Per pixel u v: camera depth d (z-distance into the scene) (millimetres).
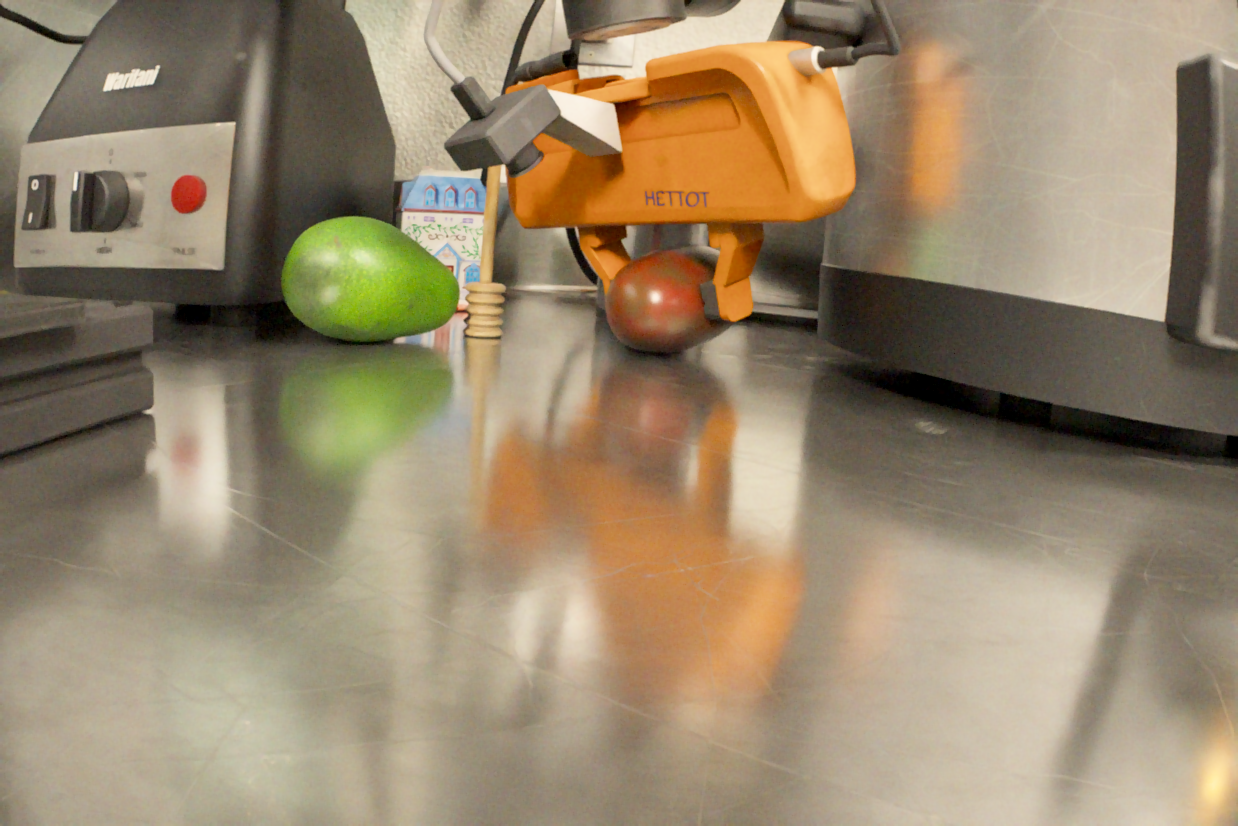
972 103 281
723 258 353
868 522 175
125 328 191
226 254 362
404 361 321
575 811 76
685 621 123
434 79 637
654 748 89
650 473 200
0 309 139
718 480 198
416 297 350
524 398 272
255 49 361
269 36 368
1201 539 170
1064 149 257
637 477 195
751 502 183
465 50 632
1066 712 96
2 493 130
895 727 95
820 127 301
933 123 298
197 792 67
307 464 179
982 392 373
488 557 140
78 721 71
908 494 198
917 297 312
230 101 349
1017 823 73
